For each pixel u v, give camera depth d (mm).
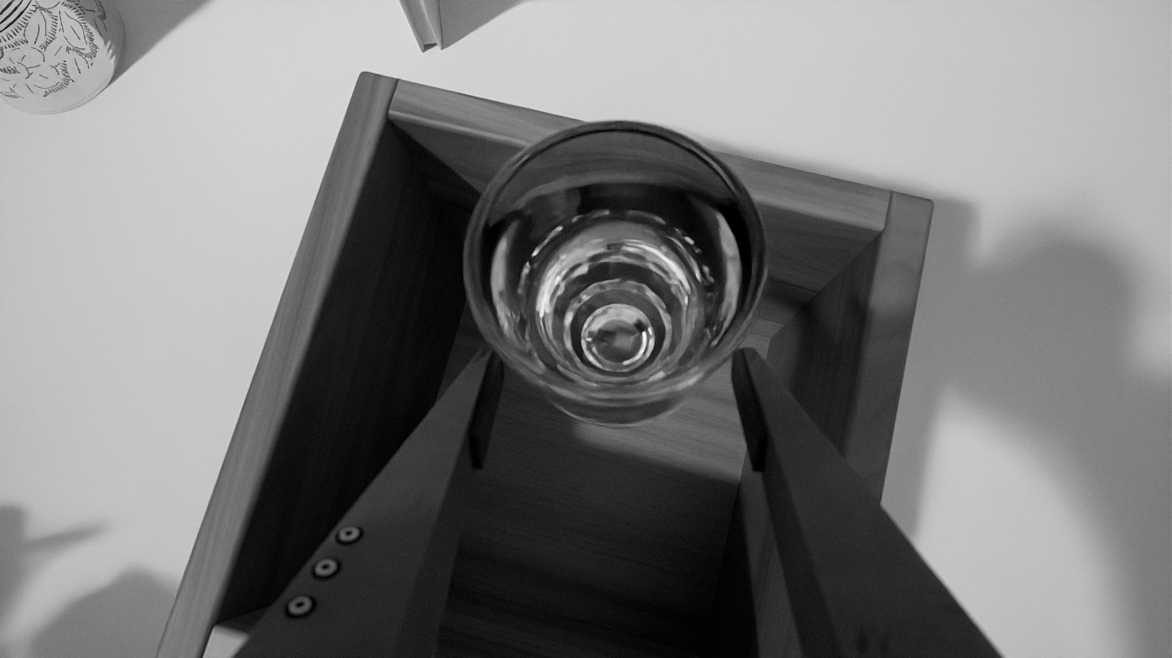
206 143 488
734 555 378
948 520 425
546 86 488
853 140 474
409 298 343
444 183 323
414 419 399
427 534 113
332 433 292
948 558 421
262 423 247
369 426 332
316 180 480
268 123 489
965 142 471
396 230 306
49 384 458
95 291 470
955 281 453
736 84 484
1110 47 481
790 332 377
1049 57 481
